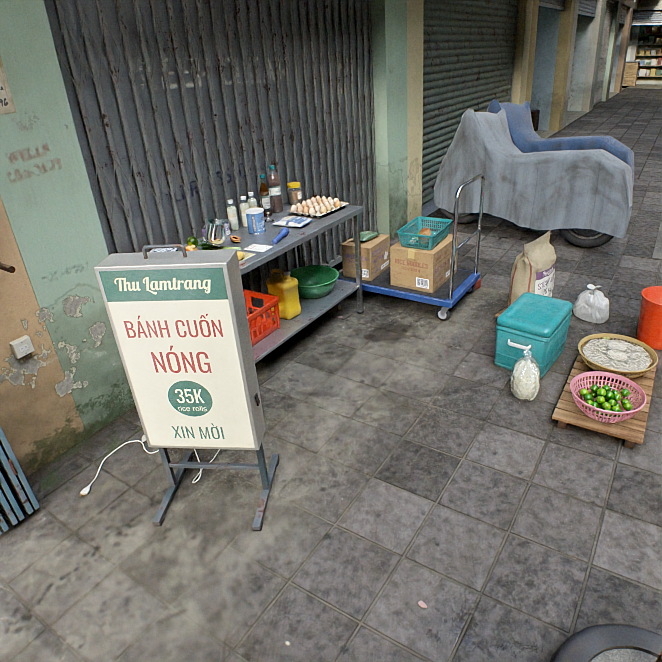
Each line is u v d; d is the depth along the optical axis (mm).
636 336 3084
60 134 2140
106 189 2534
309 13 3455
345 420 2590
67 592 1807
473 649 1547
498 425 2478
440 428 2488
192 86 2821
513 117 5242
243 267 2457
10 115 1953
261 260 2554
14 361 2192
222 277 1639
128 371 1863
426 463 2284
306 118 3721
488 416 2545
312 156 3844
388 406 2665
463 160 4802
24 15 1901
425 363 3001
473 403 2641
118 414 2730
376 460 2324
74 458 2457
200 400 1895
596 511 1975
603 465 2187
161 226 2855
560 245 4550
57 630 1677
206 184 3075
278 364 3101
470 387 2766
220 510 2118
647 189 6062
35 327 2241
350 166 4309
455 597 1710
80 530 2059
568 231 4473
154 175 2725
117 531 2046
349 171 4324
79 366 2471
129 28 2426
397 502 2099
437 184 5209
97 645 1627
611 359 2632
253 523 2009
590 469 2173
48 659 1587
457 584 1754
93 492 2247
